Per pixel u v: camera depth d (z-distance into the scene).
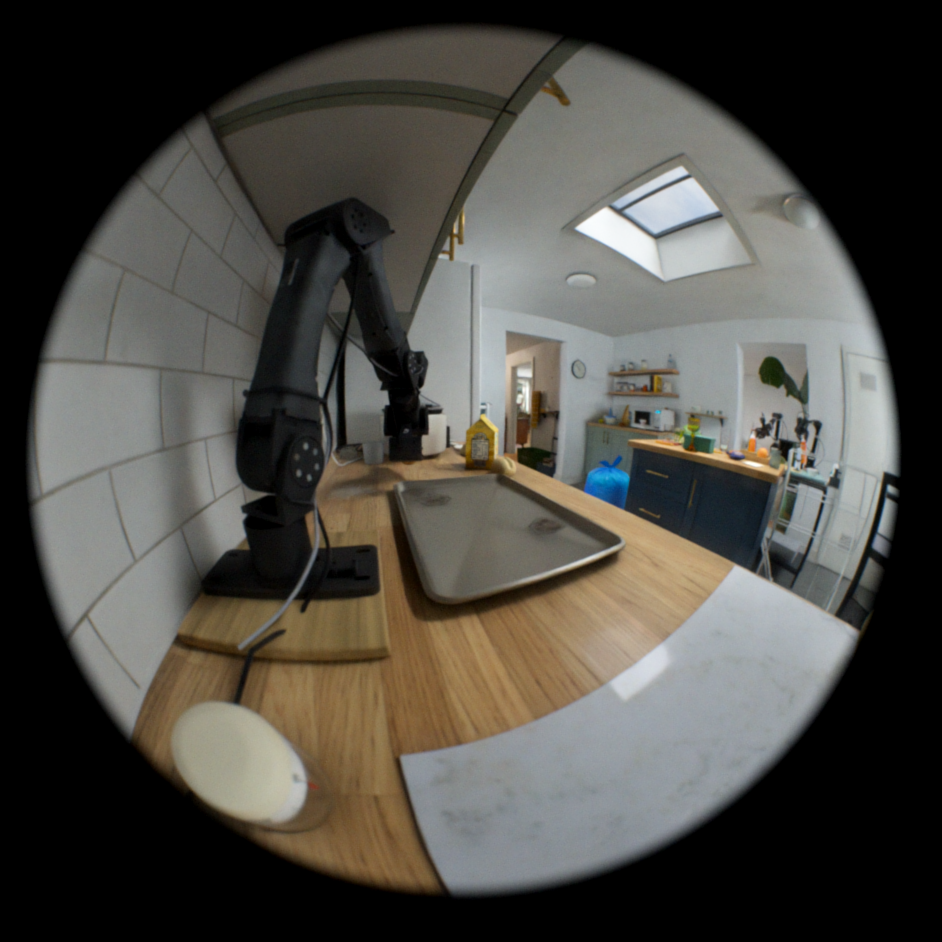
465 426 1.265
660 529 0.322
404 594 0.220
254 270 0.245
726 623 0.120
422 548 0.303
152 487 0.112
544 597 0.215
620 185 0.638
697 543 1.005
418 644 0.163
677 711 0.070
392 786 0.054
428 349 1.135
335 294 0.560
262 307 0.305
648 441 1.469
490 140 0.138
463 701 0.116
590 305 2.368
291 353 0.175
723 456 0.979
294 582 0.179
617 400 3.524
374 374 1.088
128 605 0.053
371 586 0.196
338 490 0.504
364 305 0.313
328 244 0.175
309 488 0.196
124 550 0.067
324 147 0.114
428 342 1.128
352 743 0.077
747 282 0.854
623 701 0.094
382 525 0.363
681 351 2.327
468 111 0.093
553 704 0.108
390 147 0.141
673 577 0.210
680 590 0.187
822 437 0.718
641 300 1.938
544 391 4.443
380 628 0.161
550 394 4.287
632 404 3.251
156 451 0.120
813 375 0.727
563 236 1.245
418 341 1.114
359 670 0.132
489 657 0.152
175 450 0.148
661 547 0.273
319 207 0.225
